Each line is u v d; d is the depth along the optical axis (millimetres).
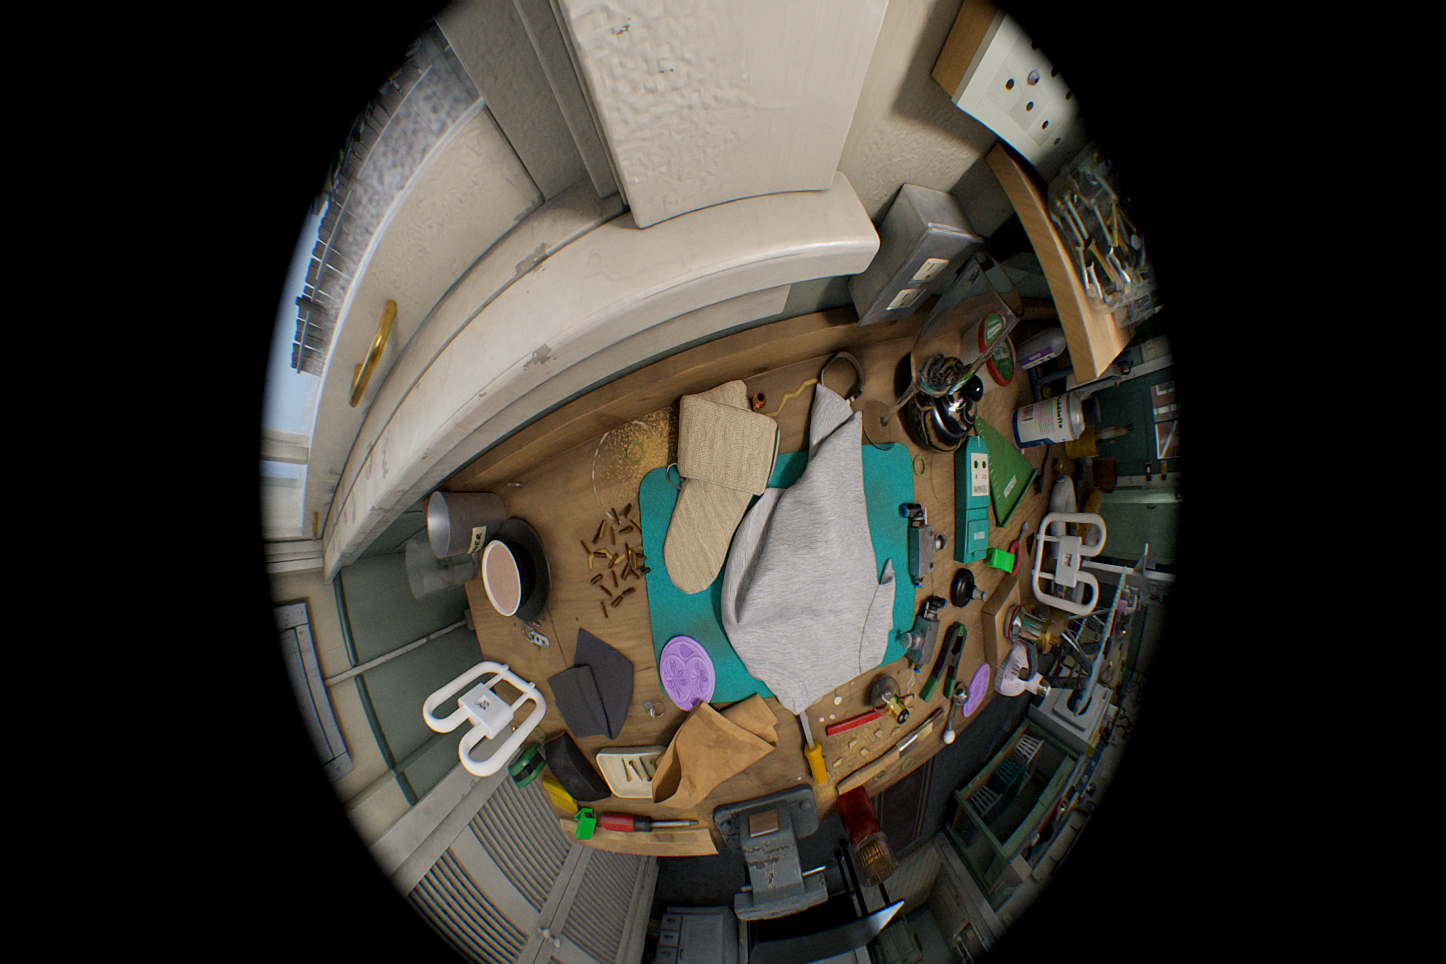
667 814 291
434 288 88
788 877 188
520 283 97
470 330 98
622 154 60
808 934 377
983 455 272
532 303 96
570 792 261
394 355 94
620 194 91
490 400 103
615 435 316
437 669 459
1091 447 203
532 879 321
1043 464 290
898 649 290
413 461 99
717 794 292
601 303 95
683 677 288
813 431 294
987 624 274
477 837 261
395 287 62
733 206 95
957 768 1062
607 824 266
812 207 95
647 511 307
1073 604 162
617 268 95
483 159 54
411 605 431
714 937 741
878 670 294
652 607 302
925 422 262
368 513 100
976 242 98
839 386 312
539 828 507
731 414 279
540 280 97
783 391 313
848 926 364
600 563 311
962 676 286
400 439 98
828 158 77
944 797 1047
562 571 311
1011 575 279
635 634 306
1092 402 118
